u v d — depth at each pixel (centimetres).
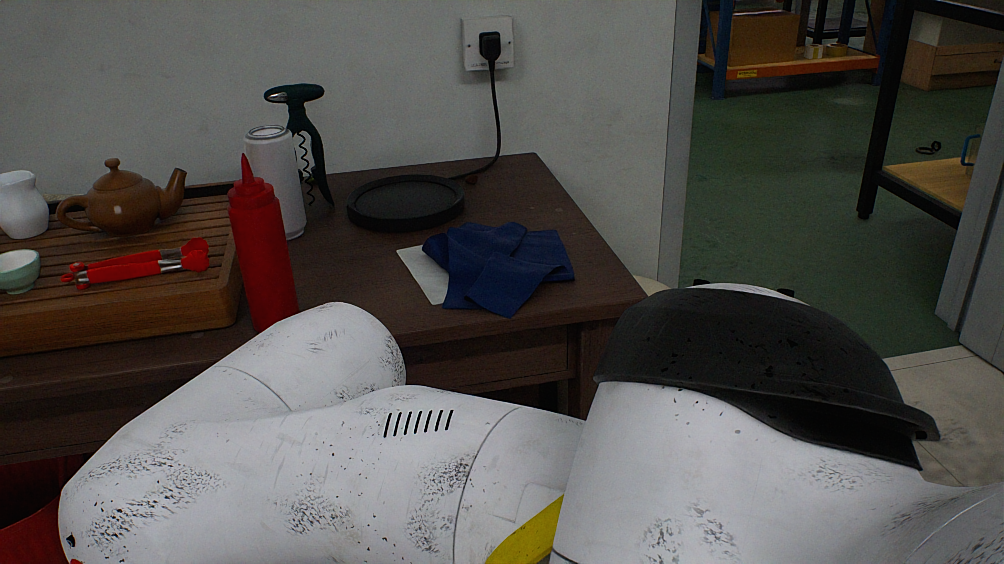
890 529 18.5
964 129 341.8
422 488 37.0
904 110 369.7
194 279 89.9
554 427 37.6
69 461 126.0
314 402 47.9
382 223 110.3
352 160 136.7
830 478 22.0
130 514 39.1
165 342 86.8
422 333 87.5
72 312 83.8
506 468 35.8
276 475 40.1
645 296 92.1
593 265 99.6
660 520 23.5
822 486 21.9
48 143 124.5
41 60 118.5
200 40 122.1
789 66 395.9
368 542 38.4
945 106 373.8
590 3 132.3
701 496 23.2
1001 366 180.1
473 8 128.7
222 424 42.0
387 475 38.1
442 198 117.4
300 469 39.9
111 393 87.0
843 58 405.0
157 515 39.4
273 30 123.7
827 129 347.2
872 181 252.6
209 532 39.9
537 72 136.2
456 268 94.6
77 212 109.5
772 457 23.0
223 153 131.3
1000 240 174.8
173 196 103.8
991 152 179.1
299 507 39.7
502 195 121.8
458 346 93.9
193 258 89.8
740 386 23.6
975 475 151.4
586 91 139.7
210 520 39.9
